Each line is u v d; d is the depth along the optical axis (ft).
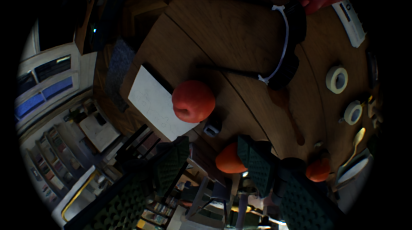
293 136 0.717
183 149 0.337
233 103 0.766
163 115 0.994
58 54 2.095
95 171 4.674
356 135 0.373
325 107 0.511
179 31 0.627
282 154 0.839
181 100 0.589
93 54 4.102
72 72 3.538
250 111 0.753
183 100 0.585
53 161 2.775
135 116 5.529
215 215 5.576
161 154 0.227
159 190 0.173
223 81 0.712
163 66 0.793
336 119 0.493
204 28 0.577
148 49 0.756
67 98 4.122
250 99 0.709
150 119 1.093
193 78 0.769
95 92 6.258
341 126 0.484
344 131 0.480
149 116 1.074
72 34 1.856
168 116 0.978
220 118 0.862
